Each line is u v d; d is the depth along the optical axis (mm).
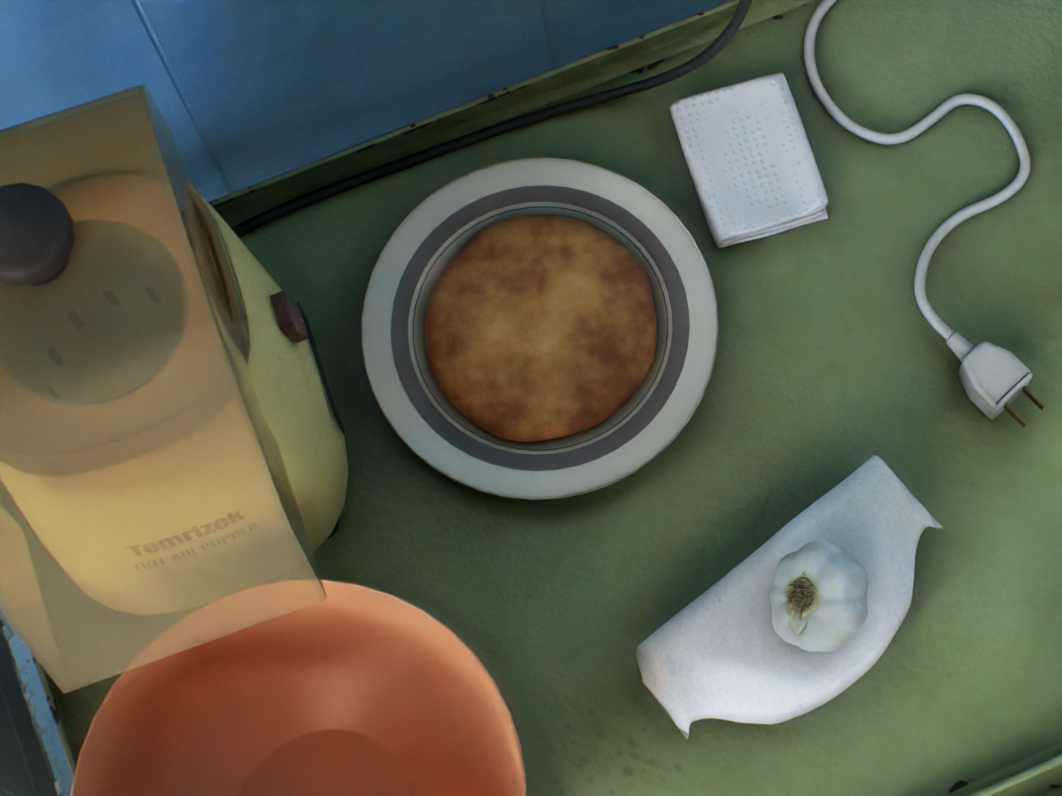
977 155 1150
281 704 1039
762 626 1024
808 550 1004
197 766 1026
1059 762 1042
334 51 1126
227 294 919
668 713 1036
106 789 981
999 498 1095
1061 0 1179
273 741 1040
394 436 1094
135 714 991
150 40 1043
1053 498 1096
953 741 1058
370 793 1035
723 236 1120
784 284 1125
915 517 1061
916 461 1099
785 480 1094
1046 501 1095
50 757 1046
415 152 1140
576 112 1150
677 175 1141
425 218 1114
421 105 1221
